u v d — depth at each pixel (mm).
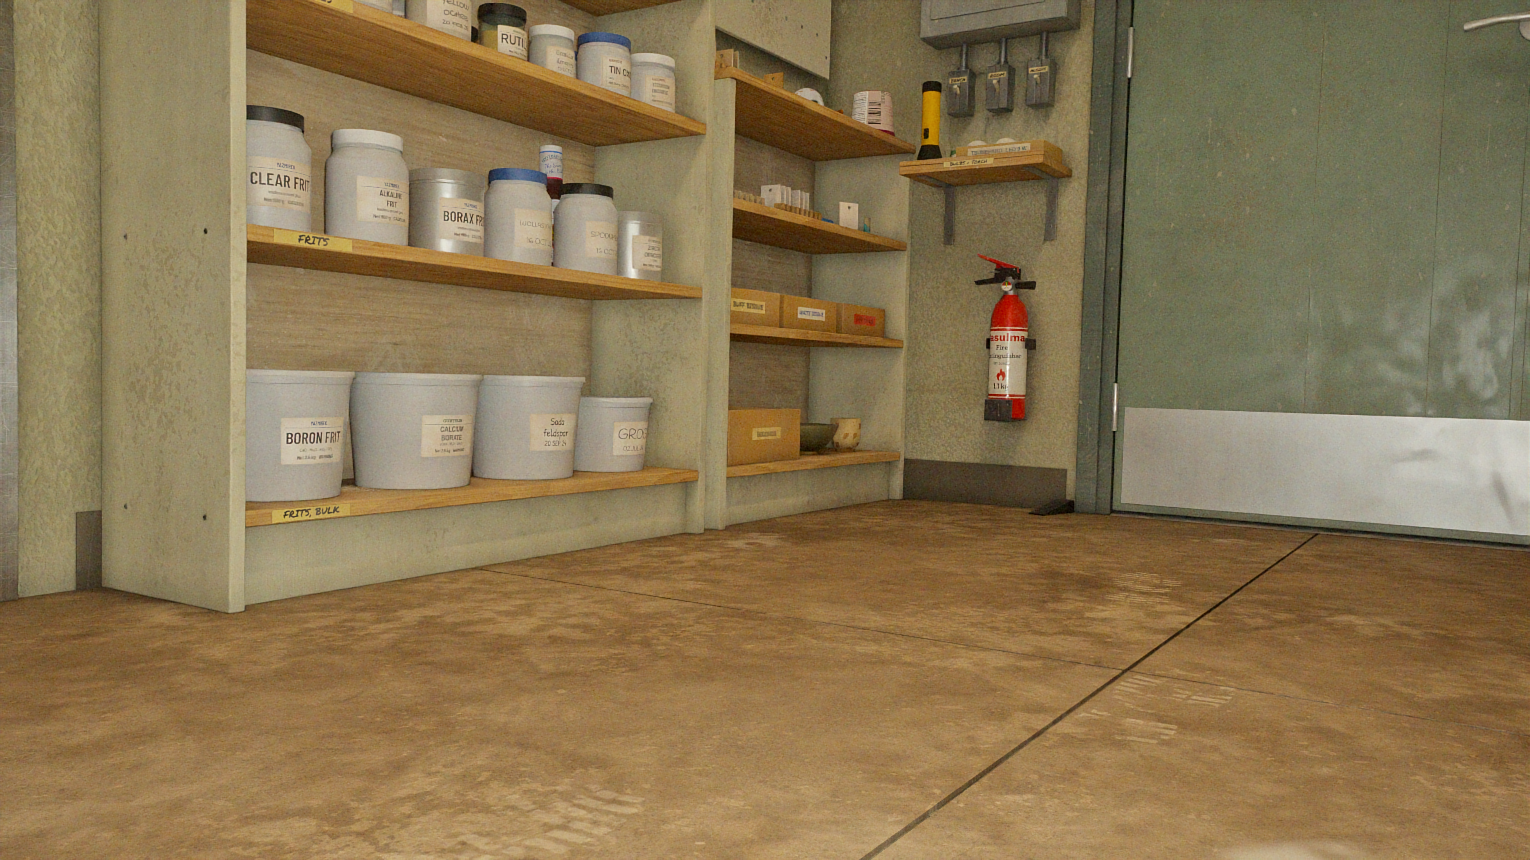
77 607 1376
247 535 1404
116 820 741
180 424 1401
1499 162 2239
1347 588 1739
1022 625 1402
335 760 860
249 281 1653
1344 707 1079
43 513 1445
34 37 1414
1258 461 2480
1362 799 837
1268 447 2468
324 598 1460
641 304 2202
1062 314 2699
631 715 989
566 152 2188
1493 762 933
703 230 2119
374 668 1125
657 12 2164
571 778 832
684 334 2148
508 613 1394
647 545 1982
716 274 2191
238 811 759
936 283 2868
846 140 2700
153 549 1439
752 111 2433
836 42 3005
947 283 2853
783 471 2393
